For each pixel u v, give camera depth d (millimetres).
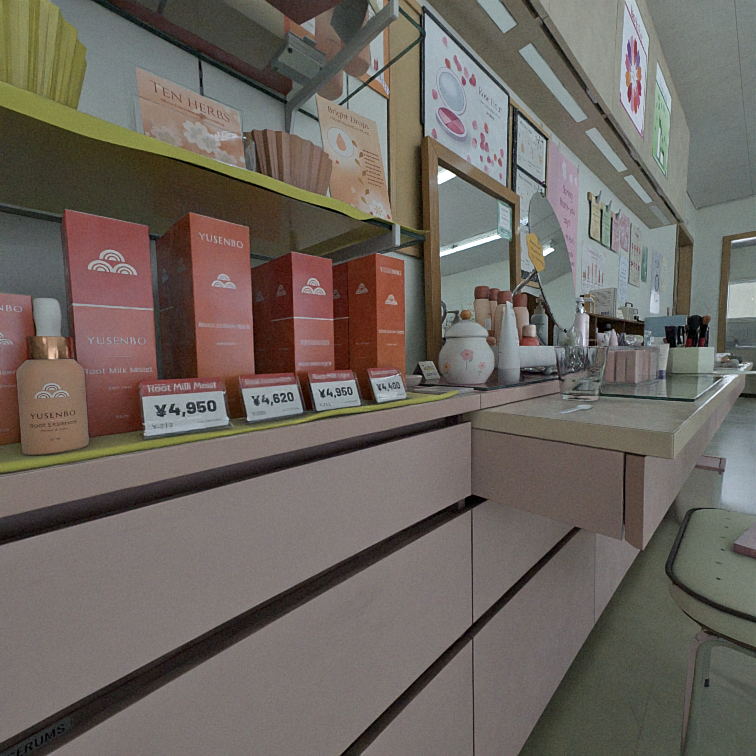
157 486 314
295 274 403
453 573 551
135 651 270
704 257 4499
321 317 428
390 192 912
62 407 248
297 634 364
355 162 588
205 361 348
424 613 505
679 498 1719
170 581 283
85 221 290
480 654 613
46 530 237
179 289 363
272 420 357
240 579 321
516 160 1340
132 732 271
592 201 1945
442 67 1024
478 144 1164
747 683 931
